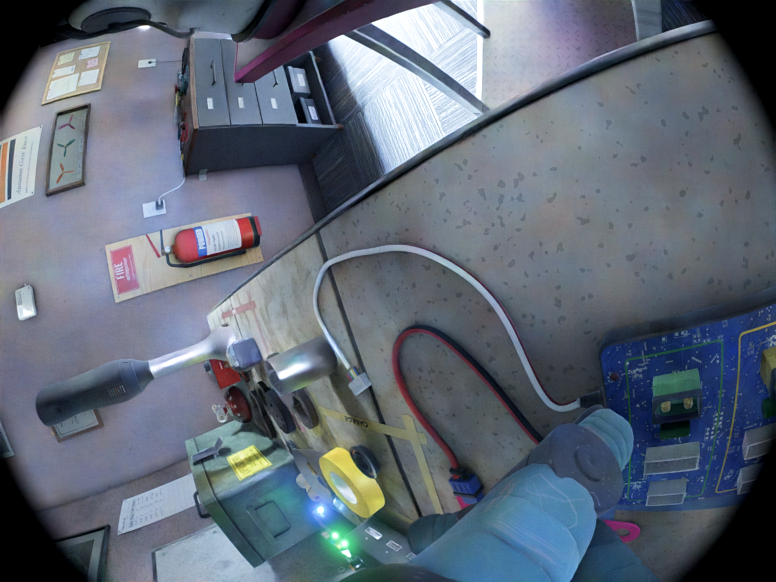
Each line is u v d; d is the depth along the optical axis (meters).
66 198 0.790
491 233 0.109
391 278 0.154
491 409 0.128
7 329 0.519
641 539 0.071
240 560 0.413
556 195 0.087
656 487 0.059
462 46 0.870
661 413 0.055
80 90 0.771
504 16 0.604
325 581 0.354
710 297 0.054
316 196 1.693
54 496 0.475
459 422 0.145
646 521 0.071
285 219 1.556
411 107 1.122
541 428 0.110
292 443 0.393
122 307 0.958
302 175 1.657
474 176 0.107
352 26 0.195
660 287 0.067
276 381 0.208
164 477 0.832
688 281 0.059
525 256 0.101
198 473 0.388
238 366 0.357
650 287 0.070
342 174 1.544
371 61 1.183
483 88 0.750
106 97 0.901
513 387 0.117
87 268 0.861
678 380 0.054
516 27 0.598
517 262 0.104
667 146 0.054
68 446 0.632
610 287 0.080
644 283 0.071
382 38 0.441
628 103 0.059
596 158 0.073
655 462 0.061
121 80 0.951
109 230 0.947
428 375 0.153
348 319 0.193
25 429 0.484
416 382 0.162
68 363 0.736
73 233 0.819
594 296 0.085
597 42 0.464
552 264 0.094
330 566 0.393
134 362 0.354
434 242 0.129
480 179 0.105
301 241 0.220
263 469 0.393
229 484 0.356
